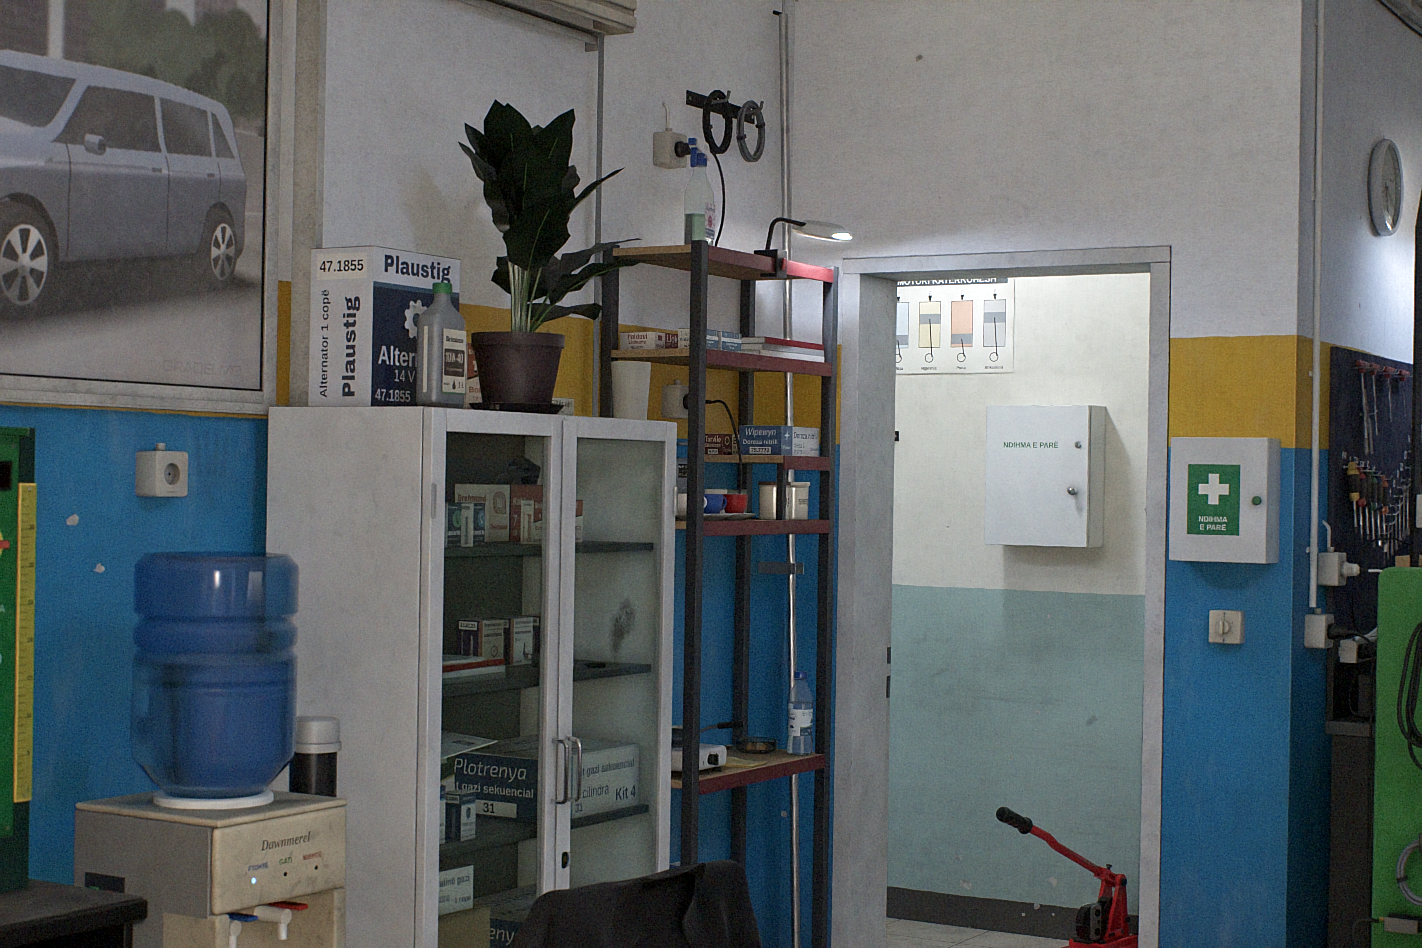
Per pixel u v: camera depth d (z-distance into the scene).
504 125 4.331
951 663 7.443
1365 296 5.837
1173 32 5.454
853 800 5.908
